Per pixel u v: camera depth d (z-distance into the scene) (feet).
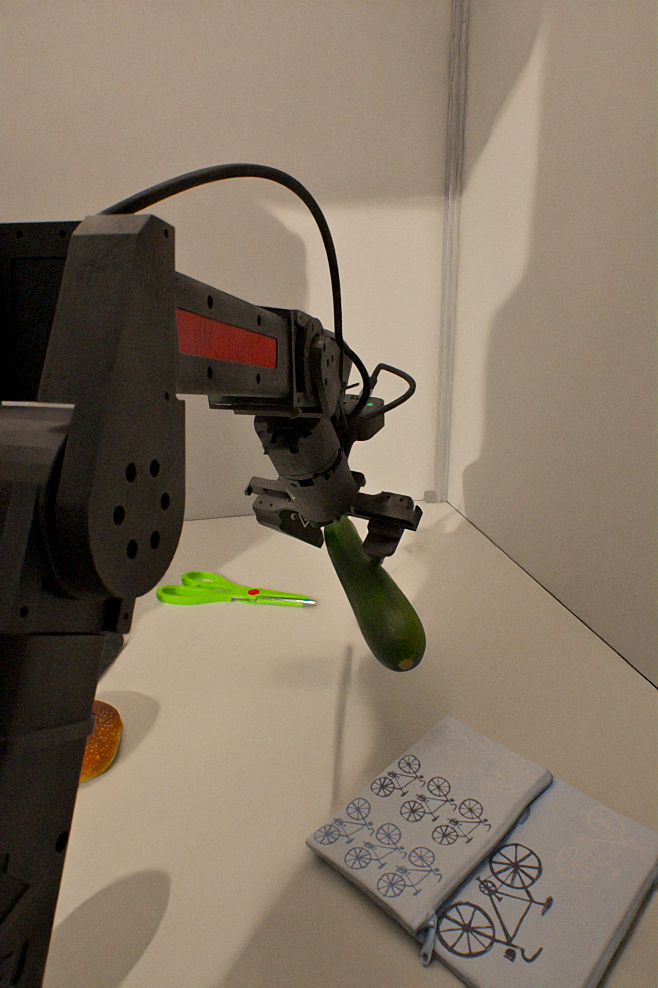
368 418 1.711
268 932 1.303
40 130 2.826
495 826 1.490
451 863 1.389
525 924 1.287
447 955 1.231
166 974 1.226
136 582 0.628
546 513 2.675
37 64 2.751
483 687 2.078
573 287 2.355
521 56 2.589
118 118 2.880
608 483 2.239
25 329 0.683
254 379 1.061
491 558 3.033
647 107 1.907
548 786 1.628
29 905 0.578
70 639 0.614
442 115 3.193
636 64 1.939
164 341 0.653
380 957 1.254
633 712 1.953
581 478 2.401
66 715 0.615
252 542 3.239
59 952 1.268
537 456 2.712
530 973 1.192
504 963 1.214
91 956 1.260
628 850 1.438
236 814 1.592
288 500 1.878
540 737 1.850
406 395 1.759
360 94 3.078
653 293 1.944
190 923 1.323
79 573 0.569
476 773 1.654
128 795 1.653
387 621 1.682
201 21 2.839
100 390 0.564
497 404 3.048
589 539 2.380
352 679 2.125
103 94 2.839
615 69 2.035
